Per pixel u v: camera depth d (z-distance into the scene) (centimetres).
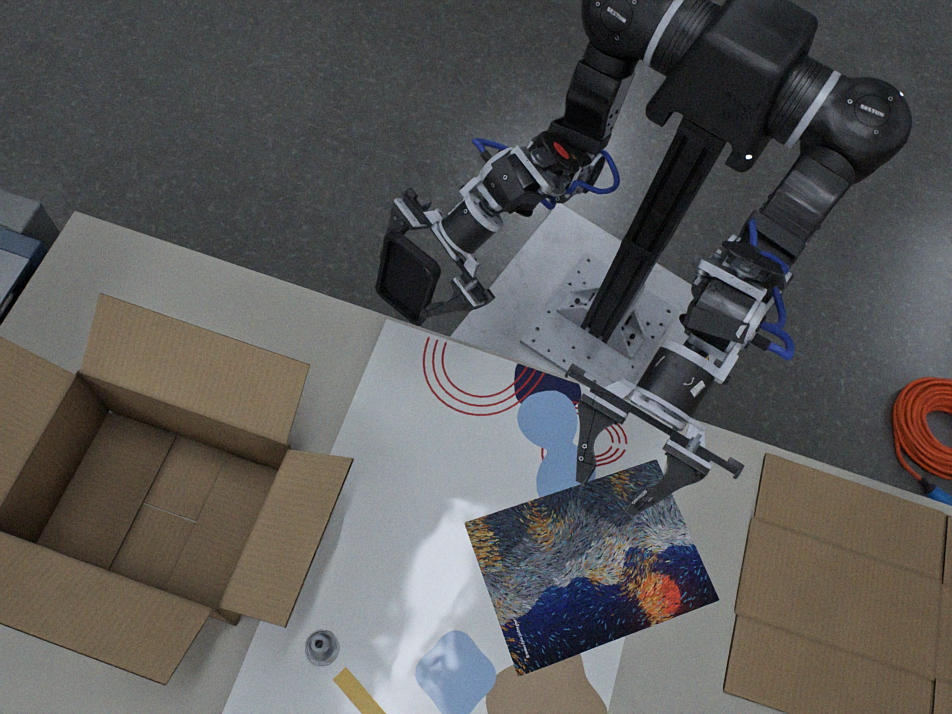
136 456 110.2
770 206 92.0
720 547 113.5
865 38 269.5
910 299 228.2
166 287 121.7
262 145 228.6
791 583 111.6
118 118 227.8
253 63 240.3
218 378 98.8
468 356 121.8
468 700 102.3
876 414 212.3
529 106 243.5
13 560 89.1
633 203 232.5
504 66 249.0
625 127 243.7
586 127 110.2
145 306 120.2
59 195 215.9
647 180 236.3
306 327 121.2
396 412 117.1
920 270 232.6
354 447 114.4
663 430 72.7
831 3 274.9
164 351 99.0
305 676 101.6
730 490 117.1
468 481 113.9
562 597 108.6
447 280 216.4
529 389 120.5
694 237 229.7
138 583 90.8
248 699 99.9
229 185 222.1
